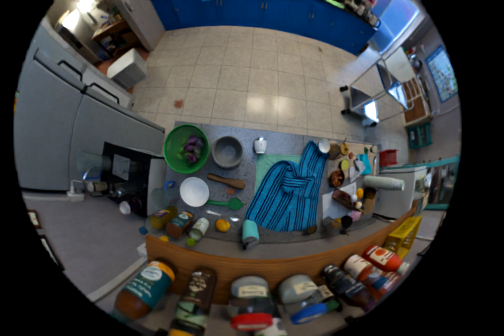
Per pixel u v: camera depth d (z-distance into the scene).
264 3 1.461
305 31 1.807
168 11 1.608
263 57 1.809
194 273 0.161
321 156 0.665
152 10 1.453
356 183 0.629
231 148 0.678
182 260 0.192
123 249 0.251
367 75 1.768
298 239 0.531
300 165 0.648
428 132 0.743
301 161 0.659
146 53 1.945
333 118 1.577
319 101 1.635
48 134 0.195
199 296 0.098
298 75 1.731
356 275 0.094
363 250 0.165
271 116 1.598
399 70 1.428
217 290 0.168
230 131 0.726
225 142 0.662
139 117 1.050
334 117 1.580
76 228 0.160
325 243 0.461
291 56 1.815
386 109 1.599
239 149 0.644
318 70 1.756
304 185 0.635
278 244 0.524
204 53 1.854
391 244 0.115
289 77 1.723
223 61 1.803
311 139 0.706
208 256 0.204
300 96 1.654
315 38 1.902
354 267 0.119
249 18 1.808
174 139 0.681
